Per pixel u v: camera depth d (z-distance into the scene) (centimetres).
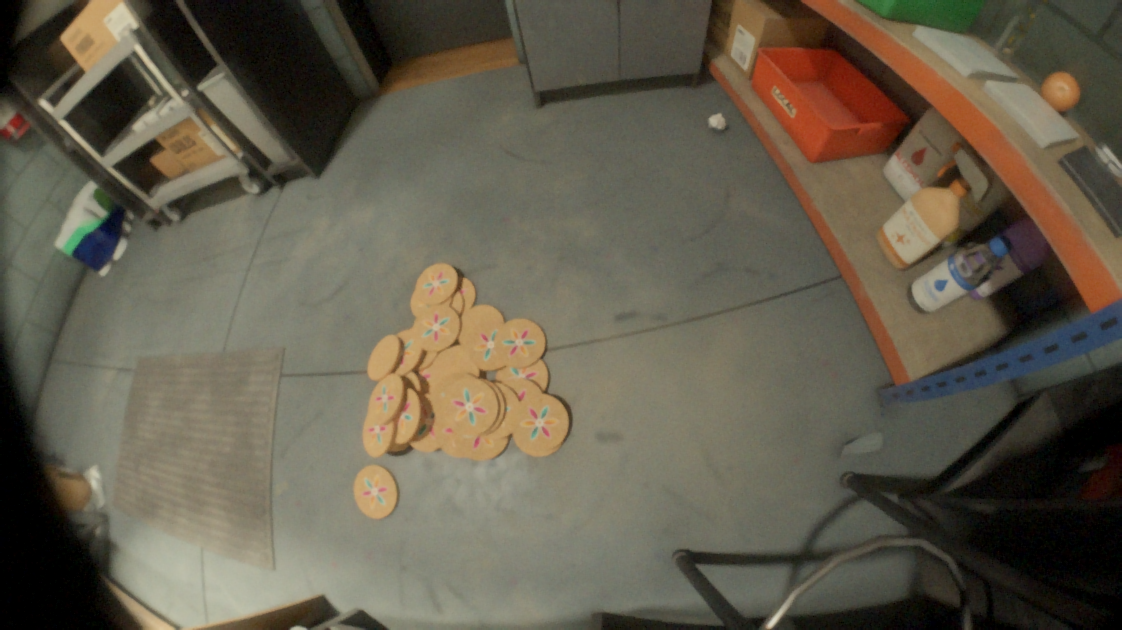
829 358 54.2
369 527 34.9
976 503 23.4
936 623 20.9
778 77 74.1
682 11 80.0
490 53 122.0
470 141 89.4
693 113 96.4
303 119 75.8
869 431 45.5
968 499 25.3
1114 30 19.2
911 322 47.6
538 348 55.4
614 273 65.5
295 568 26.6
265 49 58.6
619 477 43.9
